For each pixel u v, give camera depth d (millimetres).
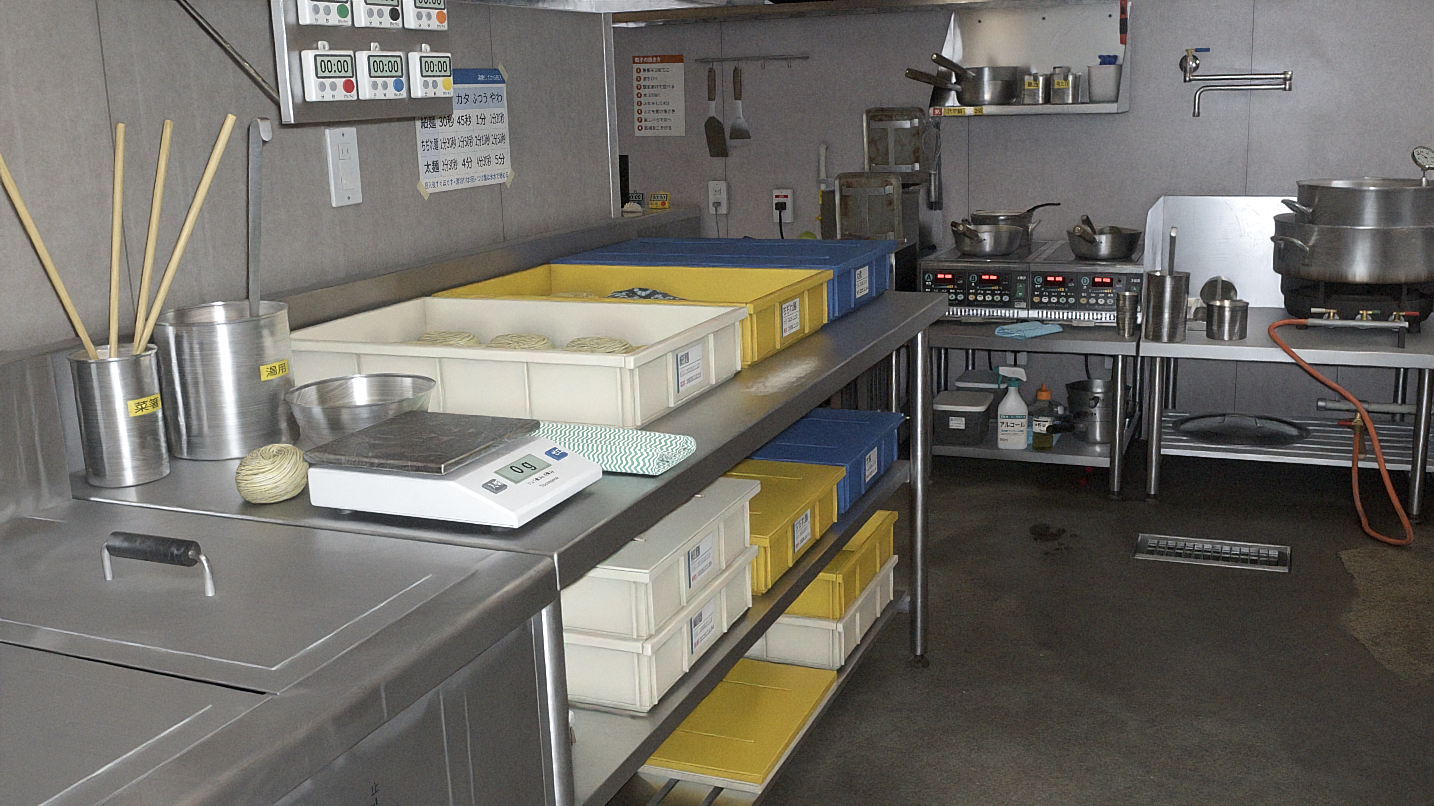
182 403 1571
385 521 1331
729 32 4779
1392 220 3570
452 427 1424
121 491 1466
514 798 1201
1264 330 3840
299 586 1144
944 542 3583
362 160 2098
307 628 1051
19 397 1373
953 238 4634
